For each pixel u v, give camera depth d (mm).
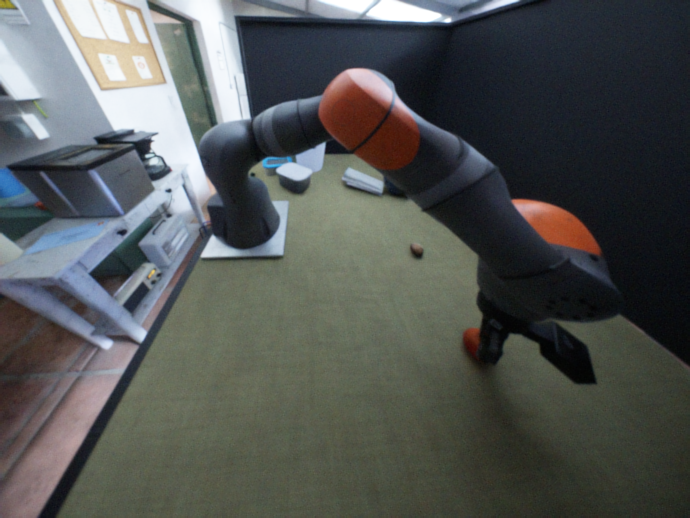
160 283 1198
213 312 486
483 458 307
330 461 303
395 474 294
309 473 294
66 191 792
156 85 1502
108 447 311
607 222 514
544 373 396
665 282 432
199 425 332
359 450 312
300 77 1141
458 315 488
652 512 271
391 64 1127
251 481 287
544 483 289
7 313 1199
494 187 255
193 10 2025
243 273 581
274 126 386
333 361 407
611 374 396
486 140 852
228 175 501
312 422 336
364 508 271
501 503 275
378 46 1076
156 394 363
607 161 513
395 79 1171
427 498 278
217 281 558
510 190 754
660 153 437
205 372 390
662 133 434
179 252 1402
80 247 734
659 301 439
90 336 965
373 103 242
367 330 457
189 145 1931
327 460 304
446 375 391
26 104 1066
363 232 736
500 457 308
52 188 783
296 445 315
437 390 372
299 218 801
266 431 327
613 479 293
